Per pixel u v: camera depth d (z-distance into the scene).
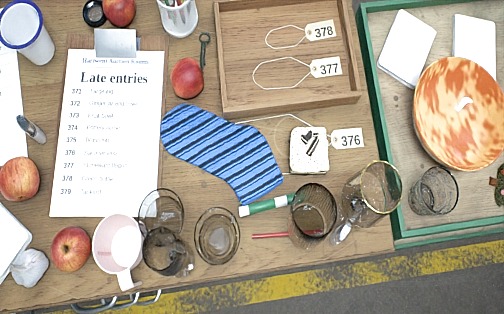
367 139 0.856
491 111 0.960
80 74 0.855
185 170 0.823
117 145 0.823
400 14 1.049
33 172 0.761
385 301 1.654
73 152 0.816
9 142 0.819
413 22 1.046
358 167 0.841
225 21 0.898
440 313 1.653
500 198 0.957
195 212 0.804
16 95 0.843
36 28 0.853
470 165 0.927
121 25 0.862
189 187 0.815
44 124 0.832
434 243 1.562
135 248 0.776
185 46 0.887
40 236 0.780
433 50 1.048
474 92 0.984
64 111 0.835
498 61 1.049
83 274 0.768
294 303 1.636
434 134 0.985
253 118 0.855
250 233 0.800
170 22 0.895
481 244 1.725
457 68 0.971
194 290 1.630
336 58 0.889
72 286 0.762
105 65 0.863
